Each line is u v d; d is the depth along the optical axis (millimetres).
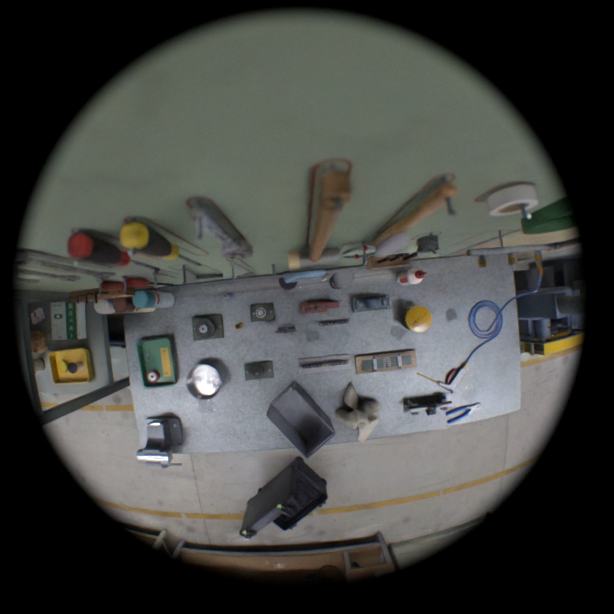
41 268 414
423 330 972
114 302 864
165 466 986
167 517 1840
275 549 1822
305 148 190
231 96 130
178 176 207
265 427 1043
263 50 103
